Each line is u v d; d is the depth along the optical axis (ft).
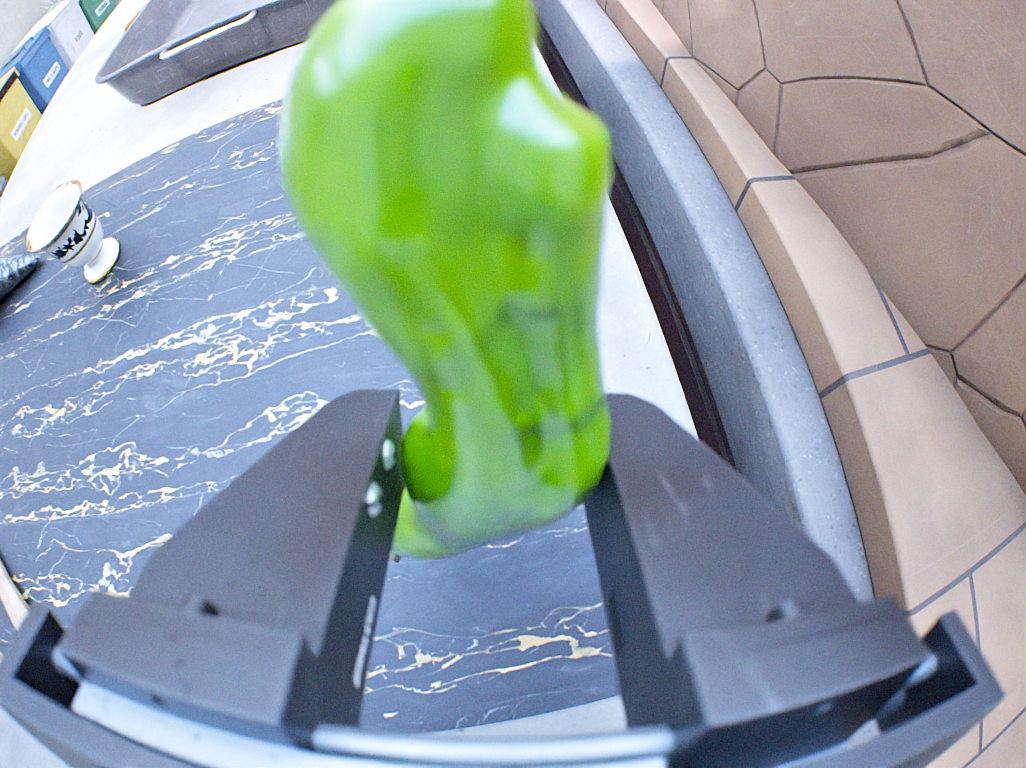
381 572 0.307
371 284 0.165
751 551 0.238
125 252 0.932
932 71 0.446
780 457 0.772
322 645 0.183
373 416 0.346
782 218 0.789
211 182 0.983
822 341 0.733
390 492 0.346
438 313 0.178
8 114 3.754
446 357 0.199
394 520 0.358
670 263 1.073
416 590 0.689
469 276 0.170
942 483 0.618
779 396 0.782
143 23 1.143
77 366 0.834
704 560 0.234
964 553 0.573
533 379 0.235
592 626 0.666
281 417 0.783
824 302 0.731
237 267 0.891
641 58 1.077
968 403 0.651
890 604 0.171
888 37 0.481
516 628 0.668
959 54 0.387
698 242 0.909
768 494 0.833
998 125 0.387
